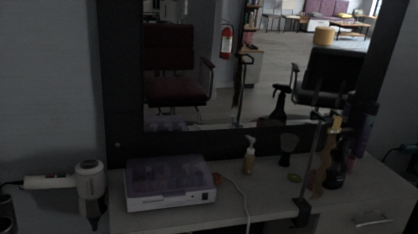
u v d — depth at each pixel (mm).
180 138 1220
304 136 1374
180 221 982
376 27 1232
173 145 1226
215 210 1038
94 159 1080
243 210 1047
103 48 1007
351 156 1299
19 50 974
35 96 1044
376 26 1230
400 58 1362
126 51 1029
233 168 1263
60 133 1119
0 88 1007
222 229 1490
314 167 1313
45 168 1161
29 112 1061
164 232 961
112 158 1182
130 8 977
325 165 958
